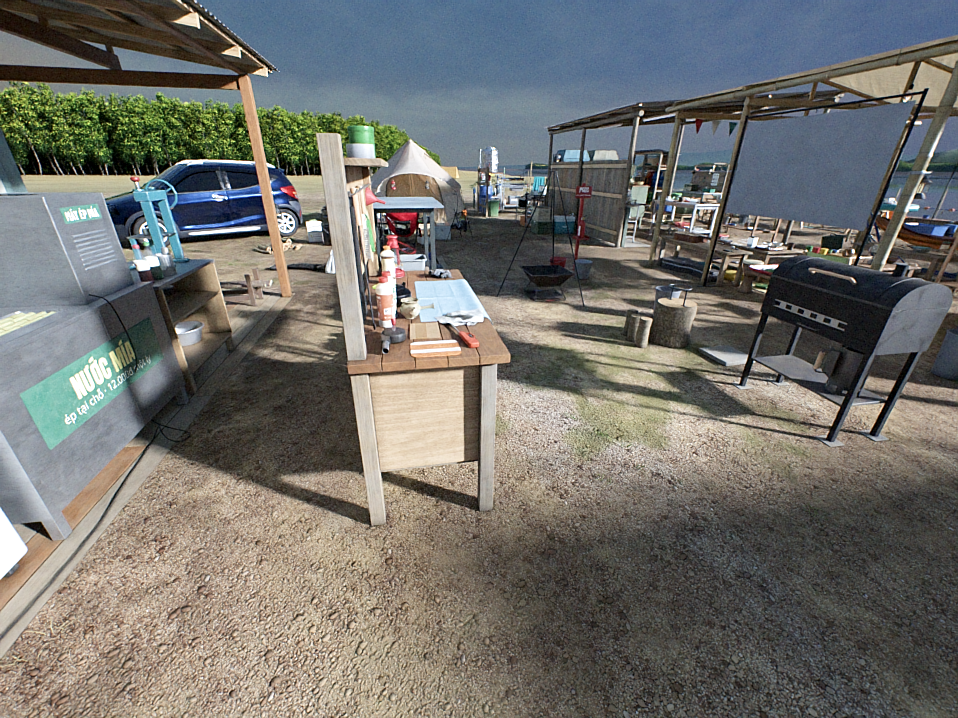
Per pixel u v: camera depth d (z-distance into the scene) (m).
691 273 6.364
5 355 1.547
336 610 1.489
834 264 2.469
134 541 1.754
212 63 4.026
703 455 2.321
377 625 1.441
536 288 5.558
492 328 1.797
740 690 1.271
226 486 2.061
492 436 1.749
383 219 8.510
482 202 14.745
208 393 2.906
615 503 1.980
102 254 2.178
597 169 9.290
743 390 3.016
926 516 1.923
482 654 1.358
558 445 2.393
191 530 1.810
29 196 1.876
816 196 4.109
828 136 3.956
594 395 2.929
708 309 4.781
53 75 3.849
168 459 2.247
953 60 5.031
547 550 1.732
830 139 3.940
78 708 1.213
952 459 2.309
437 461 1.807
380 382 1.592
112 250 2.257
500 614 1.481
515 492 2.041
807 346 3.791
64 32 3.745
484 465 1.809
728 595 1.556
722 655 1.362
